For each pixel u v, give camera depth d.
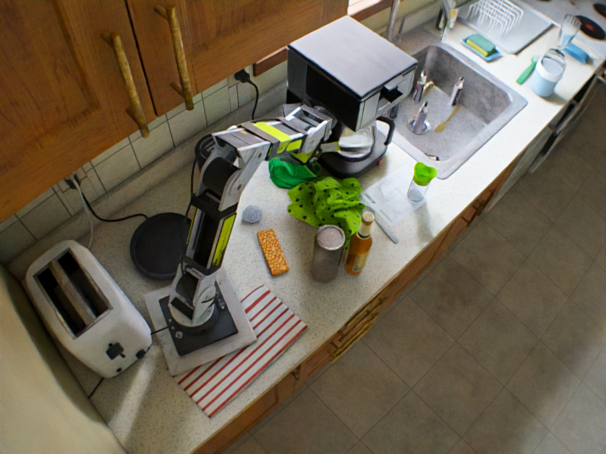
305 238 1.166
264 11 0.657
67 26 0.443
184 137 1.206
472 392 1.846
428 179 1.150
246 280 1.102
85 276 0.959
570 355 1.927
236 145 0.737
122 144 1.058
